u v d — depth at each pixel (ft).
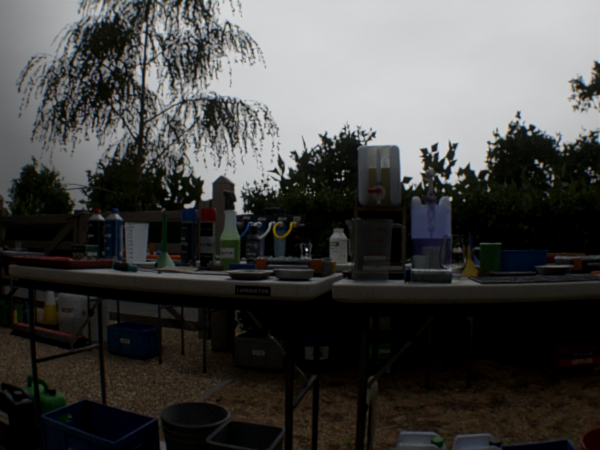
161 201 33.156
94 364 10.222
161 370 10.337
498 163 145.907
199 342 13.977
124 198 34.518
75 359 10.404
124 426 5.300
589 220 10.514
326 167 158.718
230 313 12.957
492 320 11.132
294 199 12.823
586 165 128.732
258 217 12.119
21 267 4.606
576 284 2.994
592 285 2.946
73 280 4.335
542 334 10.817
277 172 30.269
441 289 3.331
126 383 8.958
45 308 13.593
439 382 9.334
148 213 13.727
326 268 4.646
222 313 12.819
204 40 44.532
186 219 5.801
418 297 3.380
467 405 7.623
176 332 15.496
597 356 8.308
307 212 12.941
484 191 11.163
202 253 5.716
